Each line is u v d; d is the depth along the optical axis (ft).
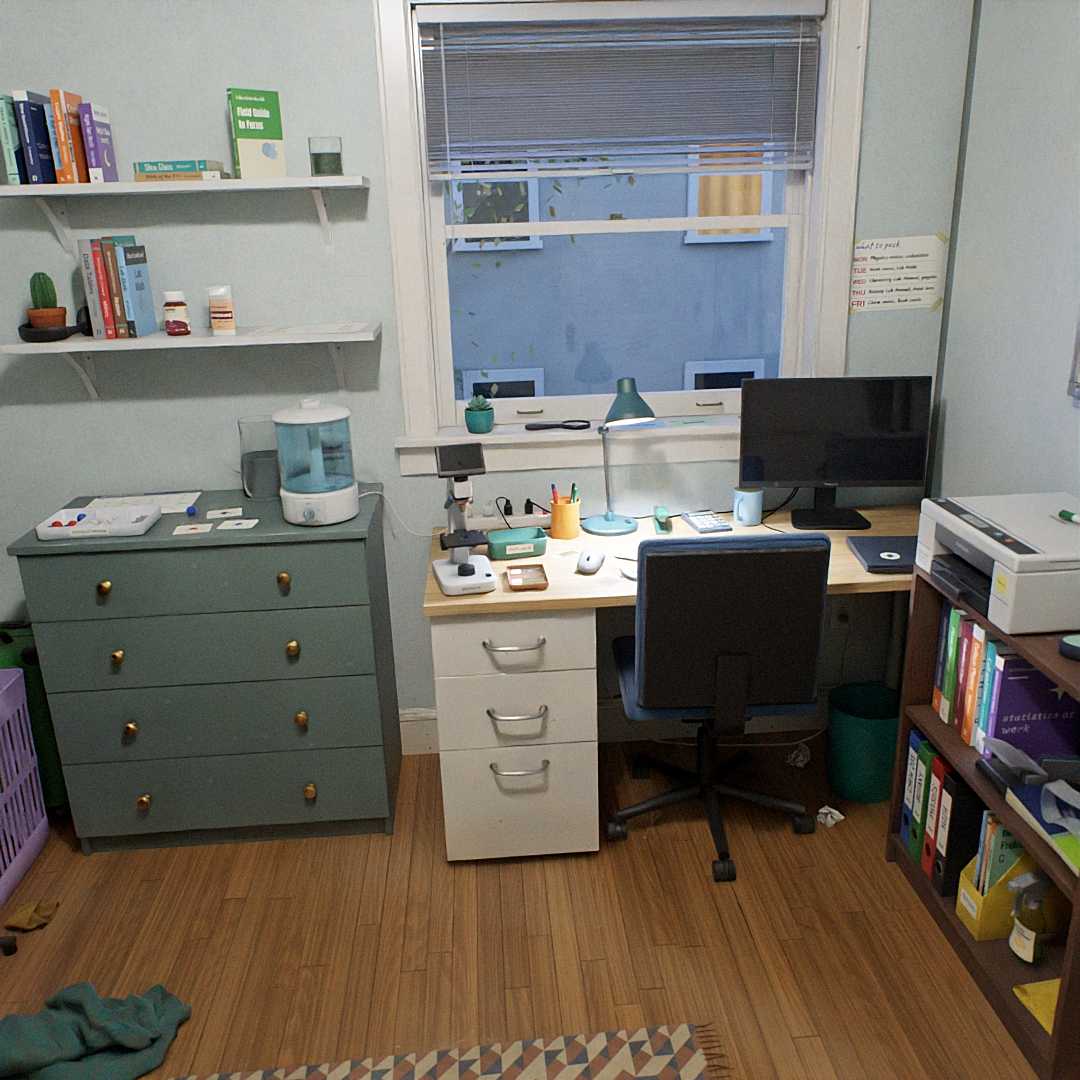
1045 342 7.335
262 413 8.786
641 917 7.546
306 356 8.653
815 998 6.723
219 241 8.298
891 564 7.629
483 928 7.483
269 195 8.210
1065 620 5.984
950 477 8.929
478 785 7.904
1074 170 6.881
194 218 8.226
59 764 8.837
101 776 8.195
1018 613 5.946
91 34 7.742
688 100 8.291
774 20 8.488
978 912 6.750
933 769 7.275
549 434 8.866
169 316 7.876
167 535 7.634
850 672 10.051
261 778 8.306
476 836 8.057
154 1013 6.647
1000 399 8.006
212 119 7.995
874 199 8.564
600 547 8.457
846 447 8.706
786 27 8.512
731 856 8.223
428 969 7.093
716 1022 6.551
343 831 8.650
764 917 7.505
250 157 7.633
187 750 8.173
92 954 7.348
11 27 7.688
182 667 7.932
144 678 7.939
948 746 7.028
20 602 9.193
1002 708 6.679
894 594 9.519
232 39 7.821
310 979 7.035
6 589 9.143
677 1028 6.488
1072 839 5.828
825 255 8.652
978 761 6.732
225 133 8.035
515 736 7.784
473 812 7.982
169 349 8.552
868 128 8.372
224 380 8.670
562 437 8.882
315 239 8.346
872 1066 6.180
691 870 8.065
